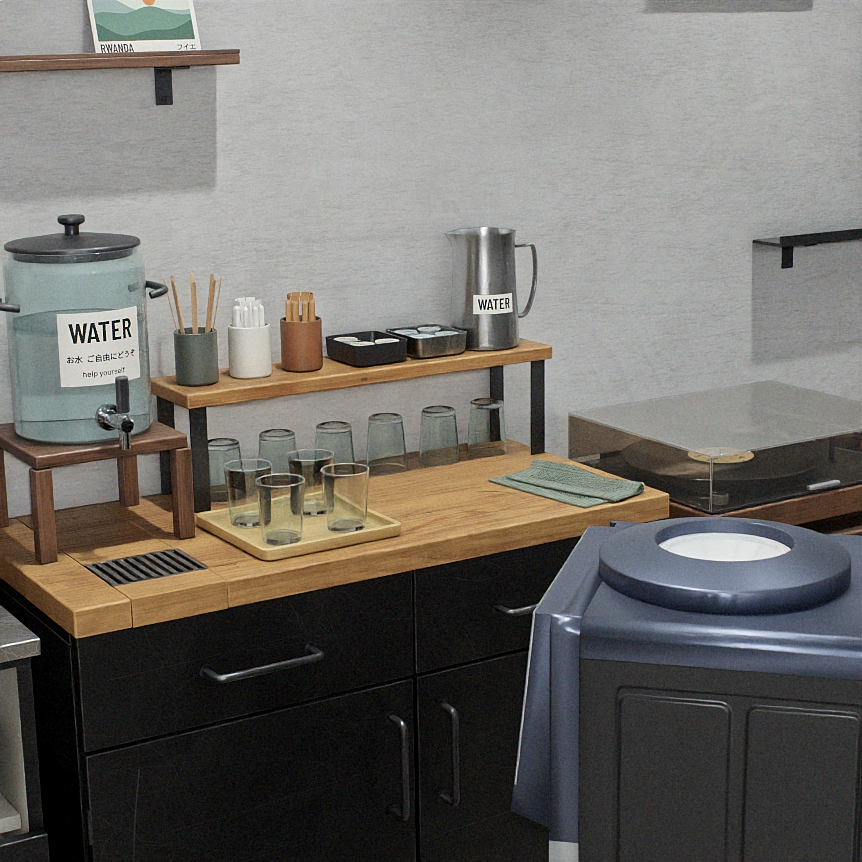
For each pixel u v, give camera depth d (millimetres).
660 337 2858
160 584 2033
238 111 2384
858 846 1654
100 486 2380
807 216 2982
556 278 2724
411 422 2630
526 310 2590
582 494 2371
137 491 2363
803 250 2992
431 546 2190
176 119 2338
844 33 2949
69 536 2228
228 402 2309
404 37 2500
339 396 2555
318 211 2479
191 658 2055
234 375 2371
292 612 2118
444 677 2259
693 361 2906
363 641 2181
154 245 2356
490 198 2630
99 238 2138
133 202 2328
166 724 2054
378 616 2186
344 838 2223
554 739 1710
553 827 1732
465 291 2530
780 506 2473
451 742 2244
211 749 2093
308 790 2179
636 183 2772
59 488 2349
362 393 2575
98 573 2076
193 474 2313
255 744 2125
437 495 2394
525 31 2607
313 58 2429
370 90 2487
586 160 2712
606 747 1698
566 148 2687
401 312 2584
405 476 2496
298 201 2459
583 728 1699
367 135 2498
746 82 2854
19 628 1964
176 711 2058
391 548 2160
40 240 2130
